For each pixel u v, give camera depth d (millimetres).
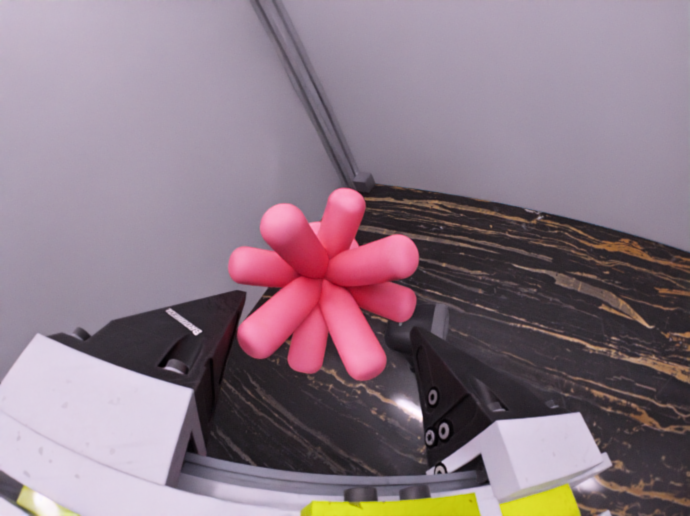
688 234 300
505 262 476
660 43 164
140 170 374
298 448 408
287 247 90
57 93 236
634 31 179
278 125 555
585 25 218
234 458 426
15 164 218
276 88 522
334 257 122
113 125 318
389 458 357
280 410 460
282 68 515
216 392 79
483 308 444
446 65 391
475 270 491
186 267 483
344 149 677
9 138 201
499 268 475
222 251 536
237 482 50
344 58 476
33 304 275
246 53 445
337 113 609
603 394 288
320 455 391
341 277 115
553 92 322
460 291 478
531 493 56
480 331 424
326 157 688
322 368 484
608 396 283
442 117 479
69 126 267
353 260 106
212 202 493
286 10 431
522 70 326
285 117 562
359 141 649
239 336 92
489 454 63
